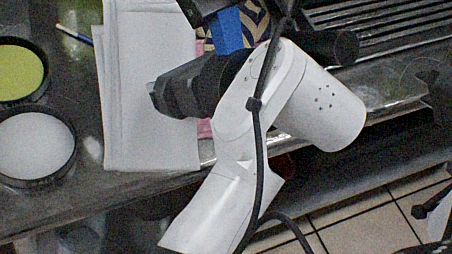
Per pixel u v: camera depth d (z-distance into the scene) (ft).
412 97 3.896
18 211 2.967
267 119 1.725
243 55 1.993
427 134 6.156
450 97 3.344
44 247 4.757
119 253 4.847
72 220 3.080
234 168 1.779
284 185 5.495
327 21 4.029
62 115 3.217
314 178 5.599
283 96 1.725
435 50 4.177
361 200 6.345
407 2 4.293
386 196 6.433
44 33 3.603
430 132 6.178
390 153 5.930
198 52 3.735
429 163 5.965
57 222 3.030
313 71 1.774
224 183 1.801
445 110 3.454
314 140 1.916
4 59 3.386
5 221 2.928
